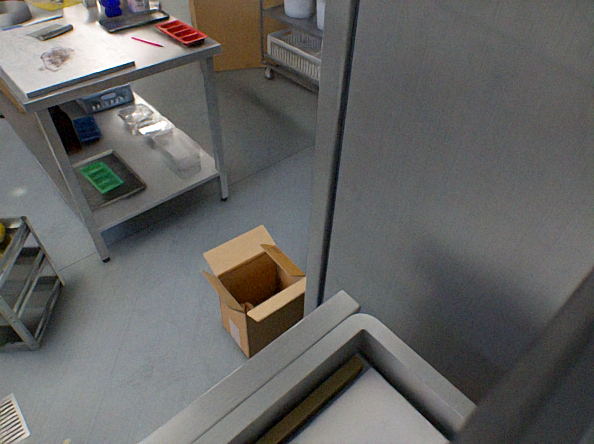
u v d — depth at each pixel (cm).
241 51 353.5
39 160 231.6
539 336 11.6
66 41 176.3
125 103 276.0
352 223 71.0
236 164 270.1
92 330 184.8
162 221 232.7
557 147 40.3
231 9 329.1
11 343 173.0
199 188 252.8
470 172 48.9
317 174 72.3
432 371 54.1
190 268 210.2
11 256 162.2
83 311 191.4
